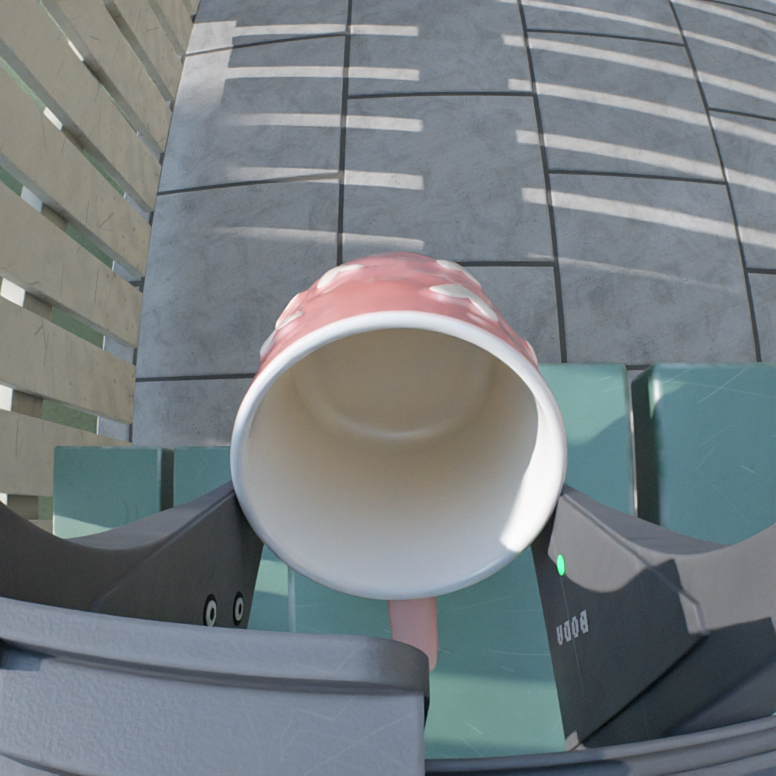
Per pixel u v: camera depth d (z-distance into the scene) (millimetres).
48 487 681
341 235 1027
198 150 1071
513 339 124
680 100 1051
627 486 232
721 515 228
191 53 1120
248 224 1036
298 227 1031
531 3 1104
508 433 162
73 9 636
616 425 236
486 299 146
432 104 1065
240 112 1081
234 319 1008
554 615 131
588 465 234
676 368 239
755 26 1087
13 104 556
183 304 1017
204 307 1014
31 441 649
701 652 67
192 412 985
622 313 983
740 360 960
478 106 1060
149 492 531
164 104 992
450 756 217
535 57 1077
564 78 1066
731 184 1017
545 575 139
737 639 59
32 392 660
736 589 61
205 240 1035
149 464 536
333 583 137
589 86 1061
